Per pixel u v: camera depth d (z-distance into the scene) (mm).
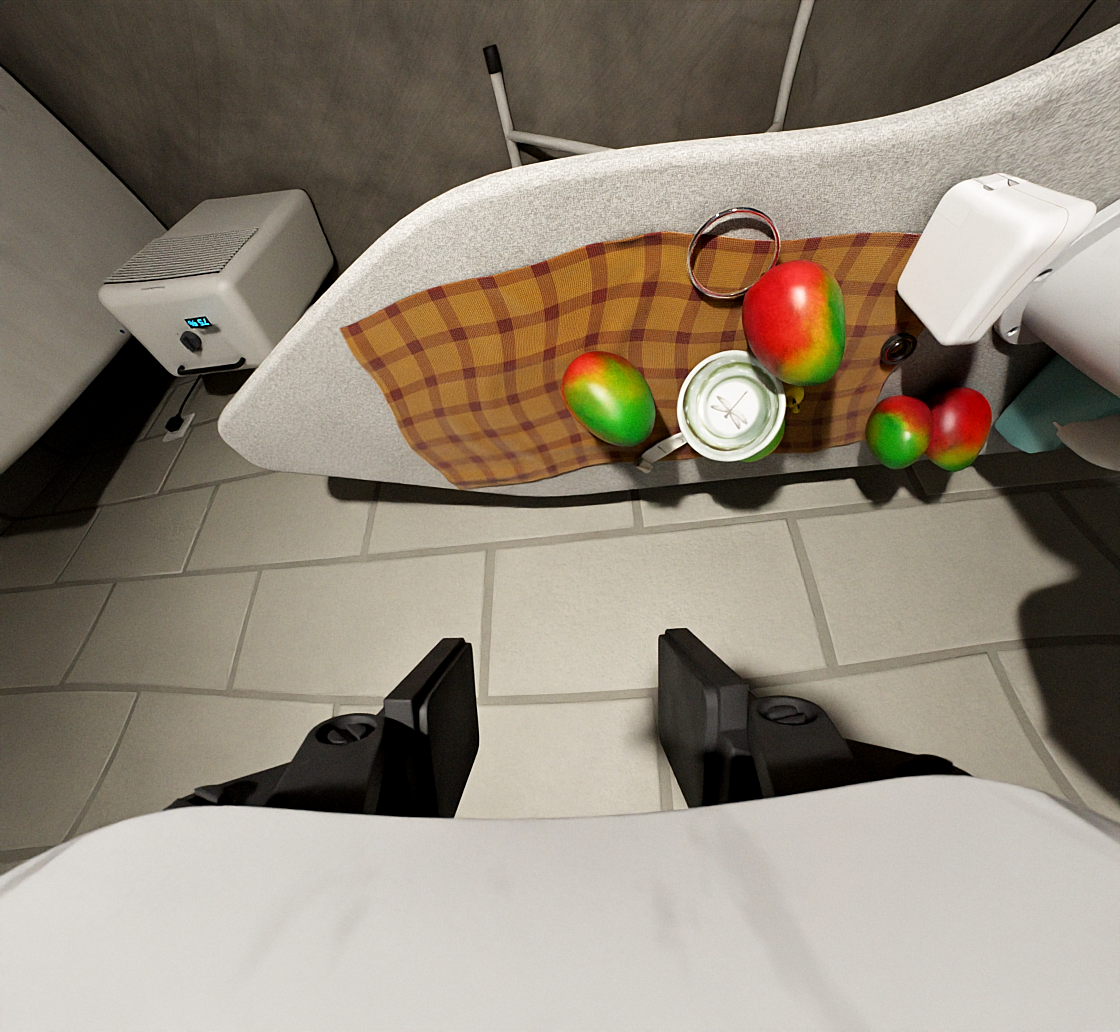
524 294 299
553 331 330
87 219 731
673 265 280
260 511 755
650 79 716
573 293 301
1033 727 384
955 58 697
